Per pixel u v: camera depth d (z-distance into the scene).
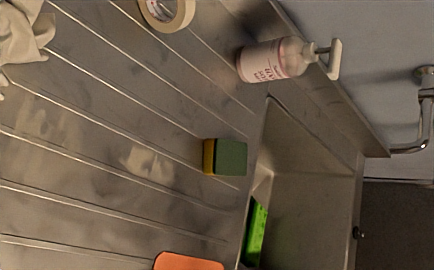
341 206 1.264
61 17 0.456
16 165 0.411
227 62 0.717
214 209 0.676
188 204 0.626
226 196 0.708
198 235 0.641
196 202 0.638
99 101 0.496
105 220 0.499
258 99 0.805
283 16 0.713
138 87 0.548
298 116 0.952
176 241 0.602
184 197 0.616
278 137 1.077
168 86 0.595
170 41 0.601
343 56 0.825
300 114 0.961
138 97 0.545
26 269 0.417
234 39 0.740
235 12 0.725
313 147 1.097
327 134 1.097
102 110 0.499
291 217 1.359
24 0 0.400
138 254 0.541
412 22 0.679
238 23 0.752
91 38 0.488
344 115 1.063
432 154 1.257
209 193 0.669
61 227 0.450
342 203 1.266
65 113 0.458
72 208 0.462
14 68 0.412
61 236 0.450
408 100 0.948
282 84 0.890
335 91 0.941
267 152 1.239
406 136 1.161
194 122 0.642
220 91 0.701
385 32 0.720
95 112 0.490
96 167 0.490
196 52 0.650
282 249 1.336
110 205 0.505
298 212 1.350
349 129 1.151
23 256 0.415
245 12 0.718
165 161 0.587
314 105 1.030
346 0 0.661
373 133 1.151
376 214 1.650
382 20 0.690
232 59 0.733
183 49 0.624
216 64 0.693
